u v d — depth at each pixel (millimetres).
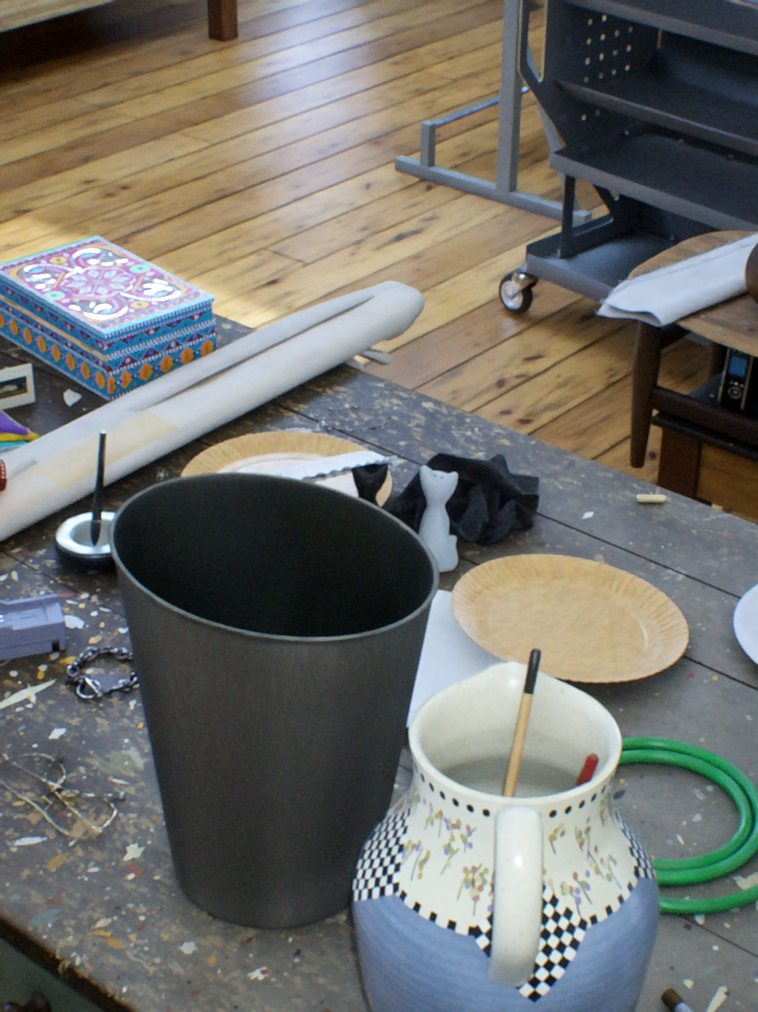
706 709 1709
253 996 1396
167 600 1488
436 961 1150
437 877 1155
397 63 5860
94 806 1582
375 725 1351
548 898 1142
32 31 6110
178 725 1376
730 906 1476
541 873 1067
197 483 1472
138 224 4693
